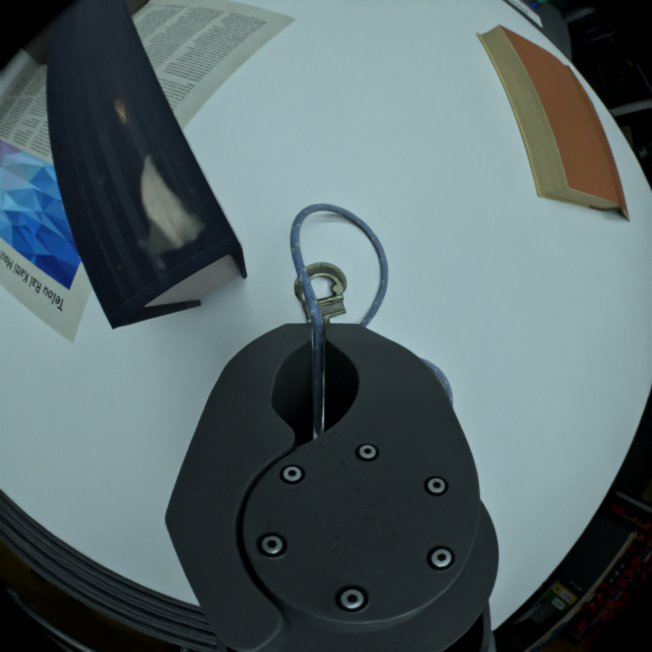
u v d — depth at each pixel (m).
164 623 0.185
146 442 0.191
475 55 0.221
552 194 0.248
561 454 0.308
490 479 0.273
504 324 0.252
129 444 0.188
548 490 0.313
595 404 0.320
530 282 0.257
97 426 0.180
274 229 0.199
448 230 0.229
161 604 0.185
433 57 0.210
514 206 0.245
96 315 0.174
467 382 0.248
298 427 0.120
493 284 0.245
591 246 0.284
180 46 0.157
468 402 0.251
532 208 0.251
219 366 0.199
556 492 0.322
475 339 0.245
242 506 0.052
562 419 0.296
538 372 0.272
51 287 0.161
